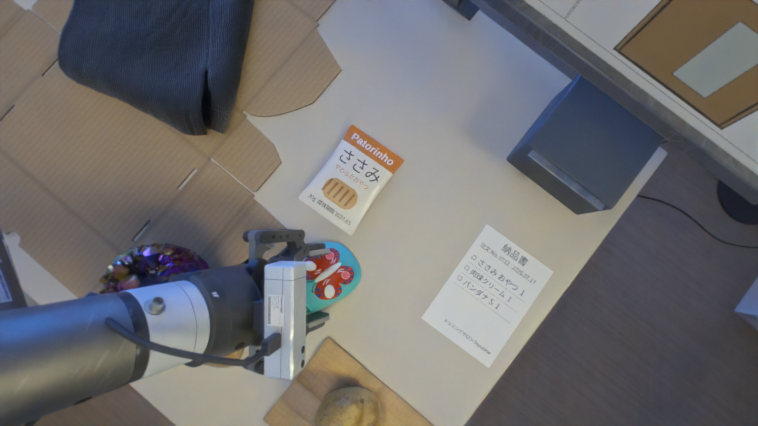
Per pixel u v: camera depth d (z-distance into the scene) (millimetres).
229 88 442
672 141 251
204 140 458
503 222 454
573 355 1217
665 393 1207
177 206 450
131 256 371
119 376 215
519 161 434
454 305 443
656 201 1267
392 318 442
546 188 446
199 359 215
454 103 467
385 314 442
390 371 436
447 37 476
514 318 442
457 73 471
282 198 455
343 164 444
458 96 468
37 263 446
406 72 471
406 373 436
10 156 455
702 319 1230
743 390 1210
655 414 1201
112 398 1195
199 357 215
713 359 1218
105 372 207
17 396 175
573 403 1203
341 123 464
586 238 452
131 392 1198
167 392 433
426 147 462
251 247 331
